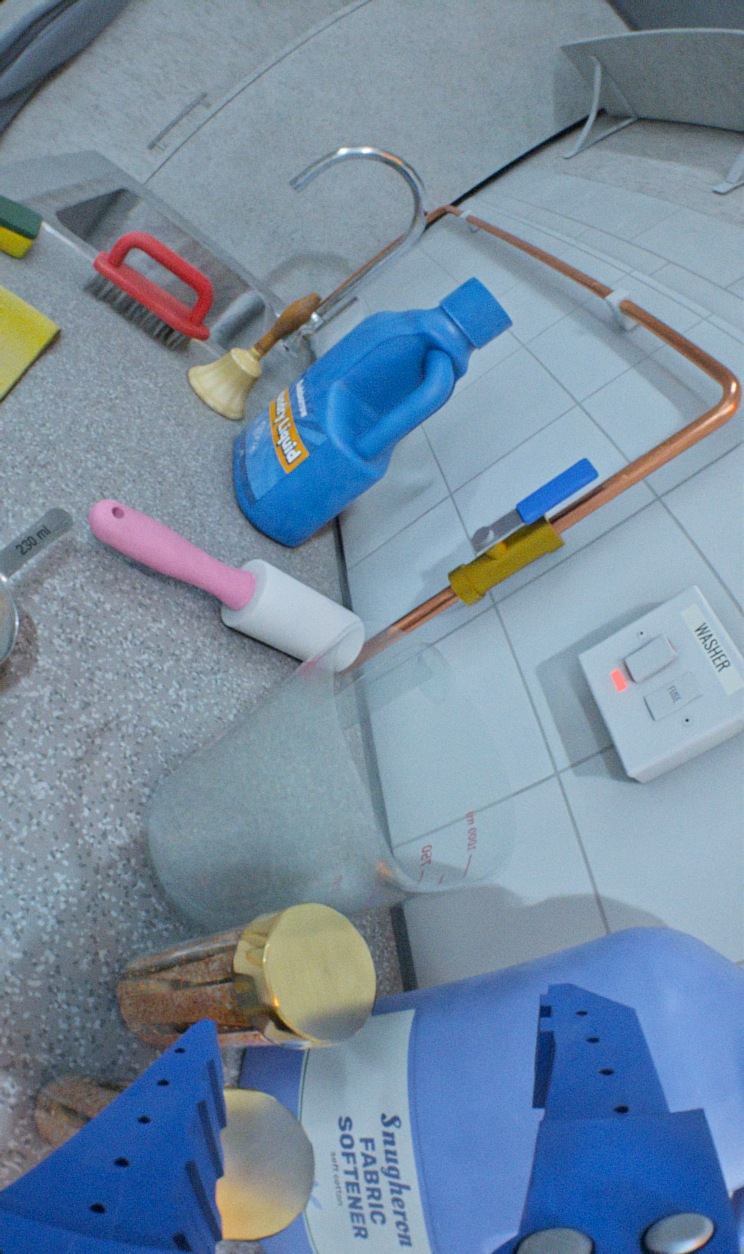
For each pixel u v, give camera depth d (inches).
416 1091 5.99
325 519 19.80
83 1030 6.59
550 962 6.64
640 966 5.62
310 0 31.53
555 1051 2.63
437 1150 5.20
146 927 8.74
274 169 33.97
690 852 10.45
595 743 13.14
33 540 9.41
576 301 21.64
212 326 39.00
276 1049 7.97
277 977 5.67
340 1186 5.47
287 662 16.87
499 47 27.15
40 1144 4.57
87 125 37.99
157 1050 7.31
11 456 11.74
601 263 21.79
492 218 32.19
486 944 12.41
